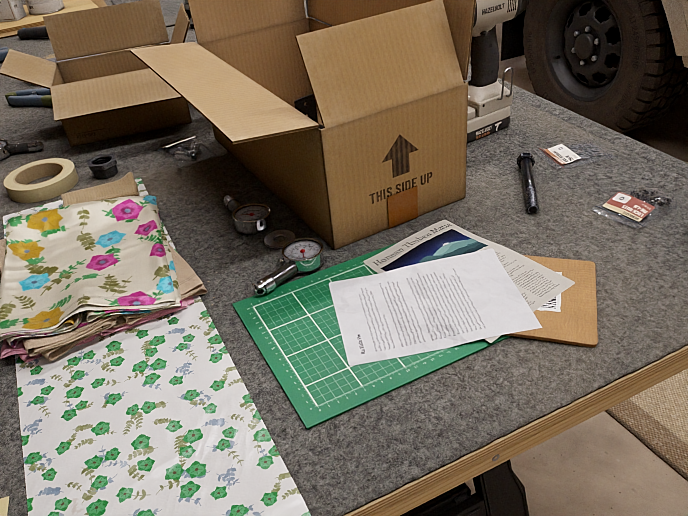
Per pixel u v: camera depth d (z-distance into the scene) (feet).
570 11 8.756
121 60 4.263
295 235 2.885
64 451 2.003
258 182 3.345
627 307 2.313
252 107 2.591
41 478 1.927
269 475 1.854
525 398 2.014
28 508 1.845
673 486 4.605
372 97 2.524
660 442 4.892
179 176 3.483
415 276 2.532
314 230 2.894
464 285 2.459
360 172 2.638
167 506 1.806
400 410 2.020
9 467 1.975
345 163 2.578
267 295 2.545
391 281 2.534
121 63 4.273
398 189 2.787
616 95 8.187
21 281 2.619
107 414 2.112
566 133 3.487
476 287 2.442
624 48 7.856
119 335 2.433
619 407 5.196
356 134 2.537
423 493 1.872
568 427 2.063
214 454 1.942
